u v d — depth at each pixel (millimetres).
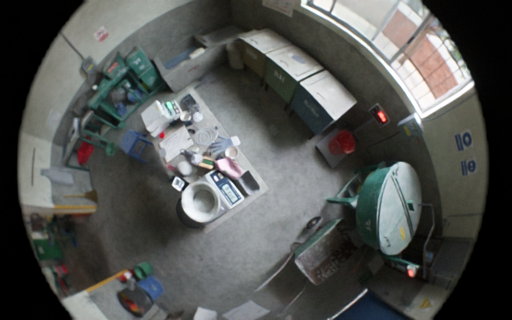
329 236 1568
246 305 1562
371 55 814
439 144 557
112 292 878
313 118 1553
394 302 696
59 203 758
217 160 1080
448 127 376
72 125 1089
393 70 744
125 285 1248
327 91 1305
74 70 575
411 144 952
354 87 1303
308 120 1666
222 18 1835
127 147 1493
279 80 1587
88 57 655
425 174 862
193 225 1770
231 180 1086
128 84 1399
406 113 847
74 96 893
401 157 1175
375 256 1615
